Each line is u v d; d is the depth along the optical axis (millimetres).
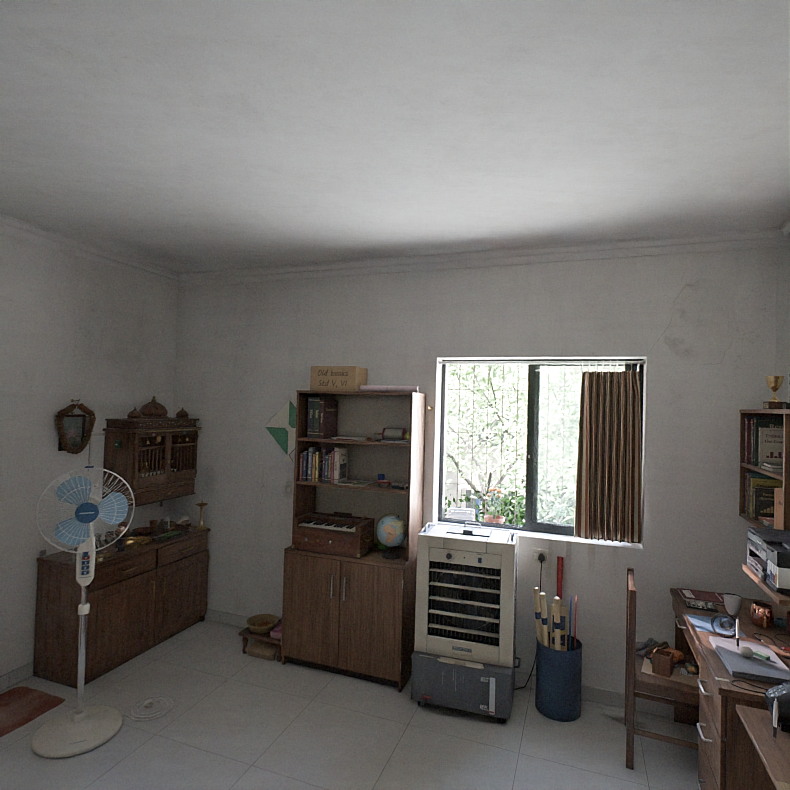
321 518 3554
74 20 1413
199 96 1753
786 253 2870
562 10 1330
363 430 3716
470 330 3476
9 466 3100
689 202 2522
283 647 3442
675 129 1874
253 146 2088
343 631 3295
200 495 4208
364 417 3716
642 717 2983
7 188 2587
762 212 2621
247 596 4021
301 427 3618
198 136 2021
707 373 2984
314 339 3888
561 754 2644
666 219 2753
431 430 3548
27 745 2598
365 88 1682
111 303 3746
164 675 3289
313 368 3572
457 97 1717
